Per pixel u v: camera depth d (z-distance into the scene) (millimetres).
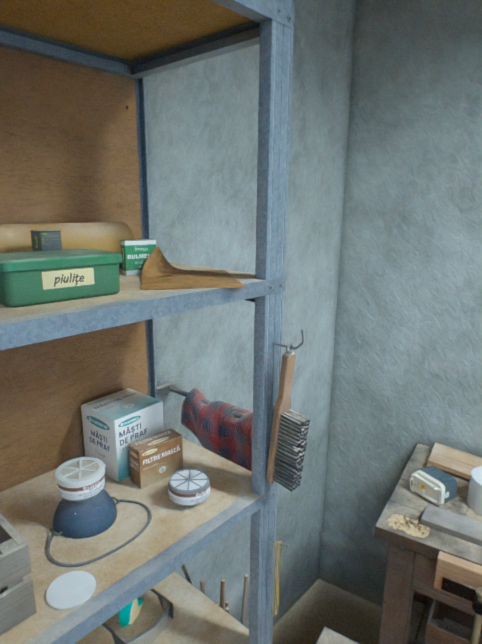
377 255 1852
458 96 1593
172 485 941
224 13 762
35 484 1022
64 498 864
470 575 1252
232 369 1545
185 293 726
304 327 1830
